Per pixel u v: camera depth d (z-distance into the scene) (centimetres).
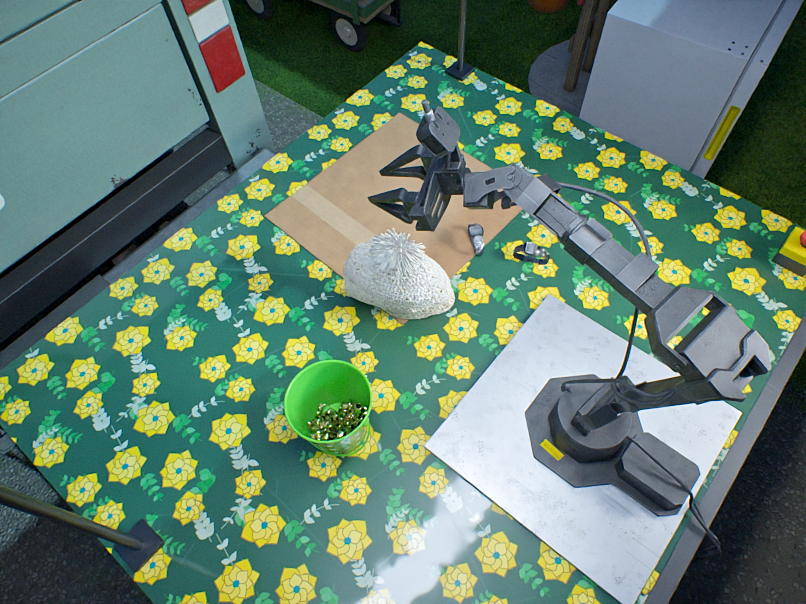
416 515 99.2
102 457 105.8
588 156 141.7
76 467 105.0
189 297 123.4
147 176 152.3
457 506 99.7
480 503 99.9
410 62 162.1
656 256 125.8
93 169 133.7
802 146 251.0
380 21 306.4
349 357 115.1
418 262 98.4
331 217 133.3
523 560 95.1
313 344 116.8
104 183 137.9
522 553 95.6
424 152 82.4
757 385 109.8
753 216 130.8
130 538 92.6
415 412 108.8
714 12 163.5
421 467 103.4
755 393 109.0
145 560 95.5
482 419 106.8
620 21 164.3
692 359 63.6
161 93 137.3
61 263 140.2
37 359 116.6
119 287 125.2
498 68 285.0
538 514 97.9
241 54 150.0
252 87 158.9
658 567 94.0
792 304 118.7
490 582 93.5
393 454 104.7
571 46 255.4
